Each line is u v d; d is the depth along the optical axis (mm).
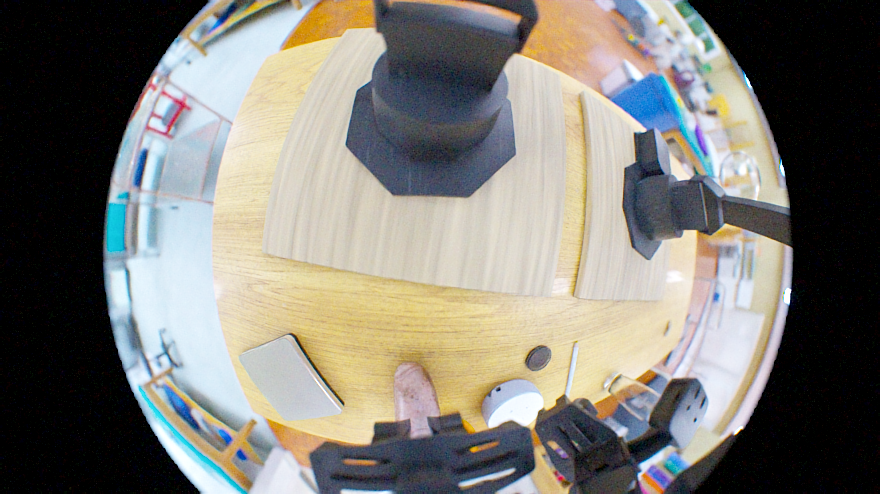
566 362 277
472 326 243
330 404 198
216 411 686
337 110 185
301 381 190
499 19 71
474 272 223
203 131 459
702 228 151
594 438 94
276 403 182
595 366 295
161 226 530
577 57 1100
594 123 245
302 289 206
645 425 946
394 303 226
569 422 102
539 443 1263
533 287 237
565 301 266
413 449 78
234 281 184
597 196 249
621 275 269
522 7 50
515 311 252
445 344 239
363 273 204
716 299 2432
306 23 680
